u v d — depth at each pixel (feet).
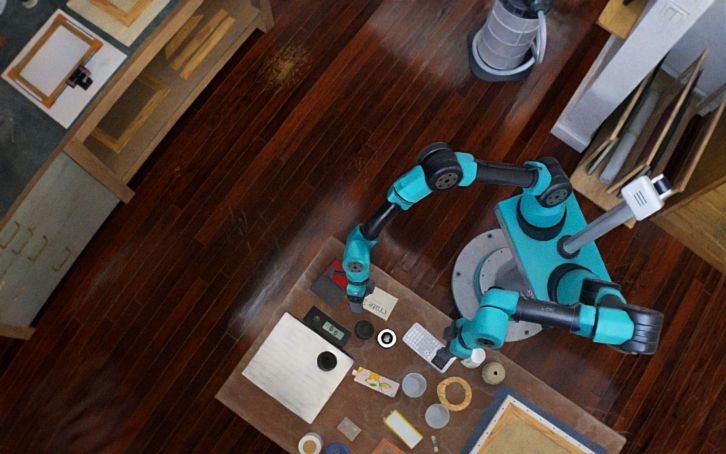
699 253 9.982
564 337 9.662
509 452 6.818
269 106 10.293
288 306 7.097
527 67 10.255
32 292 8.476
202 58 9.613
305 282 7.167
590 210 10.147
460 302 9.556
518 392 6.996
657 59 7.365
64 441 8.931
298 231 9.846
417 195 5.841
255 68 10.438
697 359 9.670
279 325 6.928
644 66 7.637
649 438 9.356
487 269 9.373
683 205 9.187
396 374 6.984
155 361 9.291
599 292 6.110
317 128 10.241
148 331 9.387
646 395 9.511
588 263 7.142
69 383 9.137
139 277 9.565
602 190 10.043
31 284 8.332
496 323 4.845
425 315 7.146
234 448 9.066
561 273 6.896
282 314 7.074
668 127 8.640
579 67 10.733
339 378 6.830
